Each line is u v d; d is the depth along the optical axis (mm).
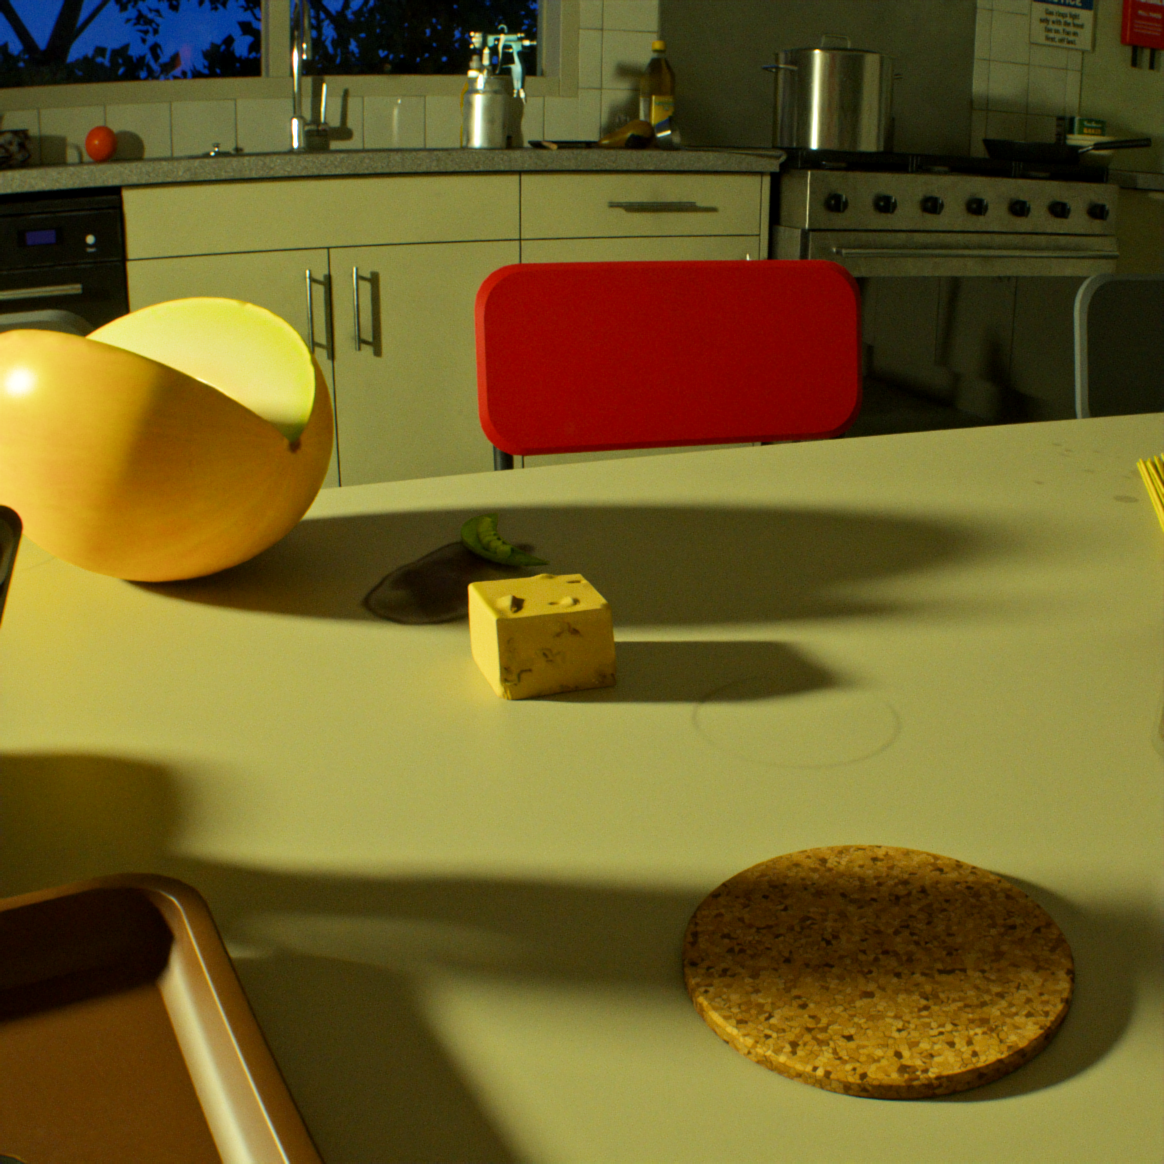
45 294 2048
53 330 931
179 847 340
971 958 302
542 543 617
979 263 2859
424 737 417
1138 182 3167
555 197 2520
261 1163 220
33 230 2049
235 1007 249
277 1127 217
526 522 649
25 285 2075
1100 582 590
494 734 421
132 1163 221
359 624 508
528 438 1276
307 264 2328
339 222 2332
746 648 501
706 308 1320
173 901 285
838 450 818
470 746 412
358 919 315
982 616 543
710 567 592
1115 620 543
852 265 2706
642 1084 264
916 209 2754
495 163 2402
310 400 515
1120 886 344
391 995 287
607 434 1304
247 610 517
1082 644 516
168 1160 223
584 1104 256
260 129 2708
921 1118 256
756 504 694
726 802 385
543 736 422
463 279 2484
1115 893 341
